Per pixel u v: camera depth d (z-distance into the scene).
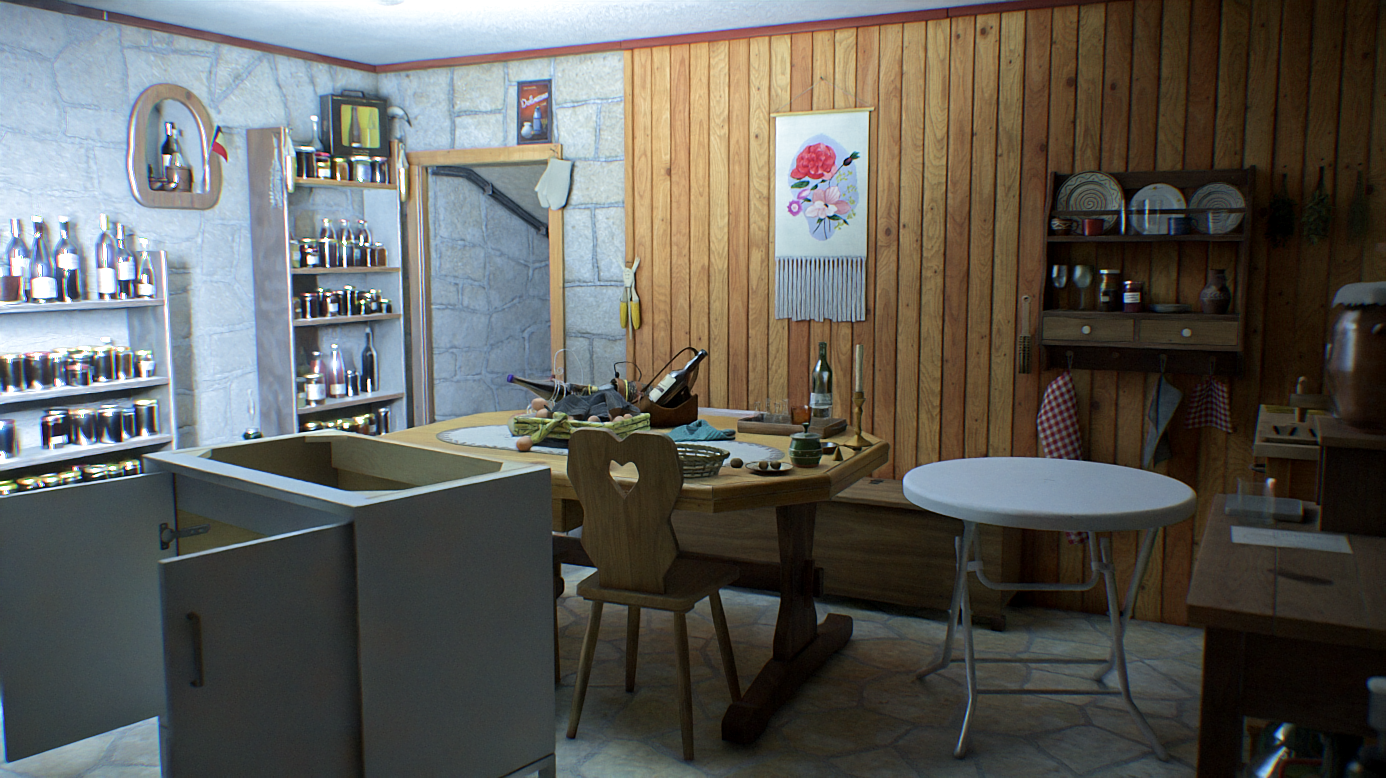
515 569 2.601
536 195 6.126
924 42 4.398
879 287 4.587
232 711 2.128
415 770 2.422
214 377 4.919
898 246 4.539
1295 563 2.115
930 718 3.370
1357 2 3.732
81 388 4.106
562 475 3.188
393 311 5.635
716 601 3.340
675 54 4.895
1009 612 4.357
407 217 5.707
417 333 5.727
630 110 5.017
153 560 2.820
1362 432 2.361
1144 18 4.030
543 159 5.278
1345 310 2.389
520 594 2.619
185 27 4.665
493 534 2.542
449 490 2.436
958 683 3.644
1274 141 3.892
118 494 2.741
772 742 3.208
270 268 5.006
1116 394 4.214
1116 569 4.278
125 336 4.532
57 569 2.646
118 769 3.047
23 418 4.178
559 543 3.920
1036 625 4.204
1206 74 3.960
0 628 2.562
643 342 5.123
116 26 4.427
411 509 2.363
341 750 2.321
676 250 4.994
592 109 5.144
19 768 3.055
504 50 5.235
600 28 4.721
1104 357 4.199
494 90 5.379
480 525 2.511
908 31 4.422
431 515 2.404
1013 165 4.293
